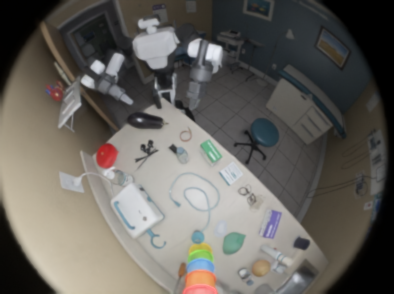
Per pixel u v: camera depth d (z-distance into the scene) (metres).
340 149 0.823
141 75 2.032
